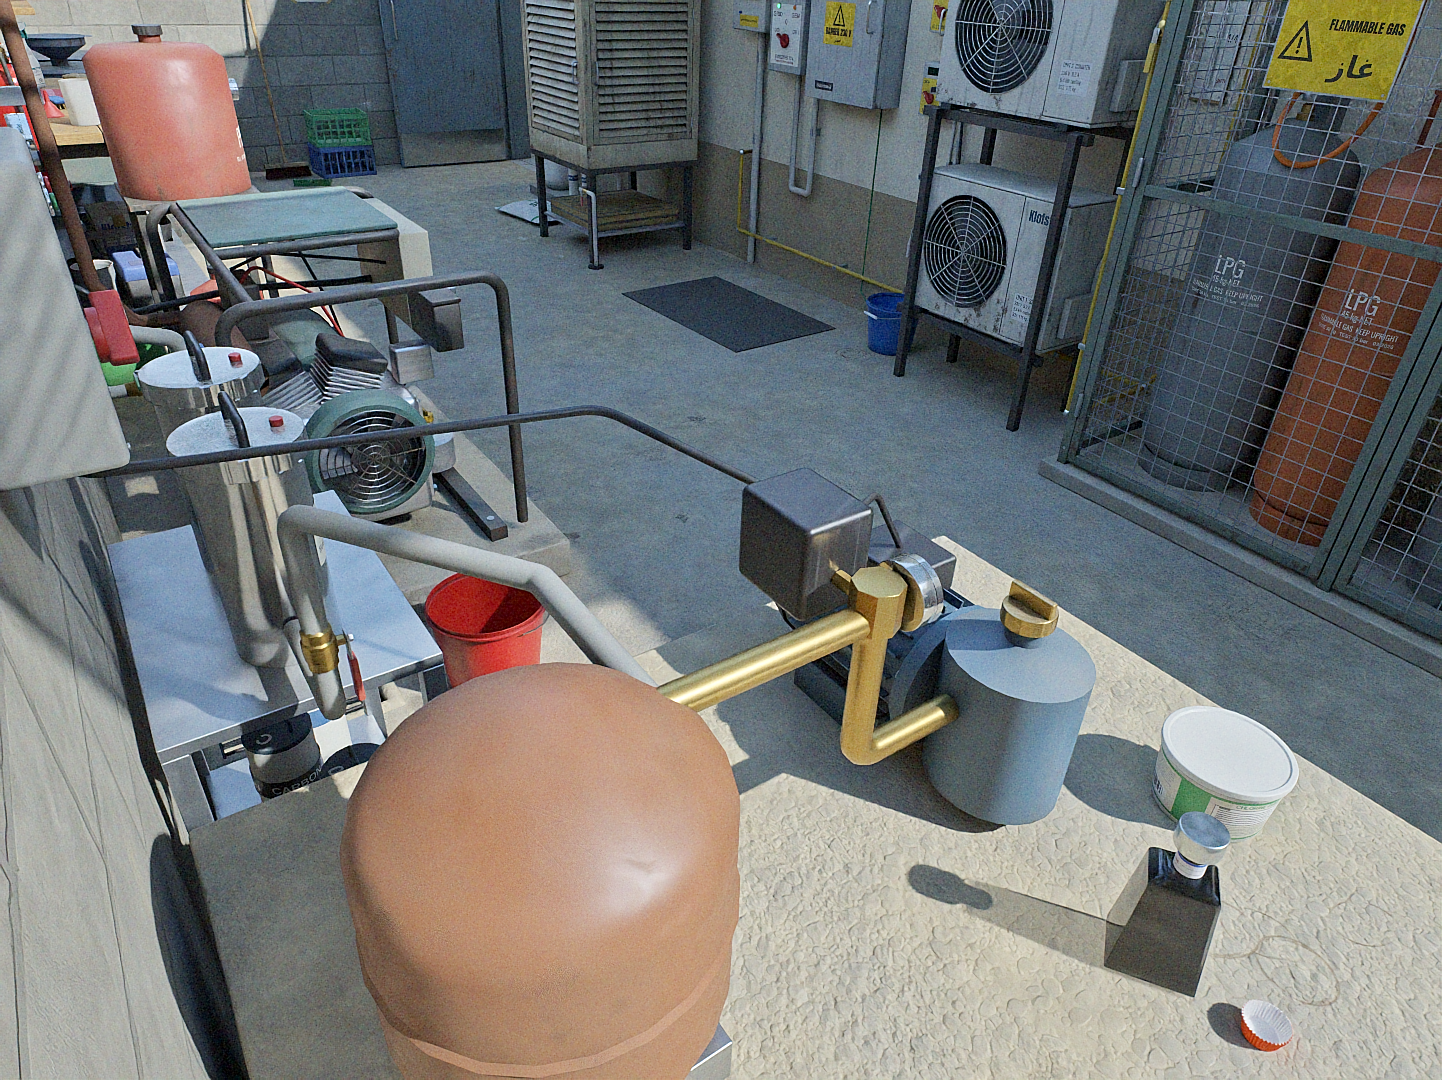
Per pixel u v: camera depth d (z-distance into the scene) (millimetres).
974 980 859
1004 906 928
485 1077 581
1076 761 1101
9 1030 328
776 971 860
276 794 1466
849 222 4722
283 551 922
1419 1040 825
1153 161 2734
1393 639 2506
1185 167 3267
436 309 2415
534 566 827
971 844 992
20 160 591
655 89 5103
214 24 6516
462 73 7362
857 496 3160
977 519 3057
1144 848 995
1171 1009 842
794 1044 802
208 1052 843
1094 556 2890
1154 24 3016
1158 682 1229
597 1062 579
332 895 911
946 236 3879
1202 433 2845
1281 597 2735
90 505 1784
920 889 941
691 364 4122
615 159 5152
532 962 528
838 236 4817
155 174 2987
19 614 624
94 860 598
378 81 7260
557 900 537
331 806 1005
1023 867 969
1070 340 3549
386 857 562
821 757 1092
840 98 4305
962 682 933
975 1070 789
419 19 7028
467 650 2101
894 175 4388
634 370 4040
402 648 1249
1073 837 1004
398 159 7599
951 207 3680
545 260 5412
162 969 733
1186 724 1042
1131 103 3081
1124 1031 823
